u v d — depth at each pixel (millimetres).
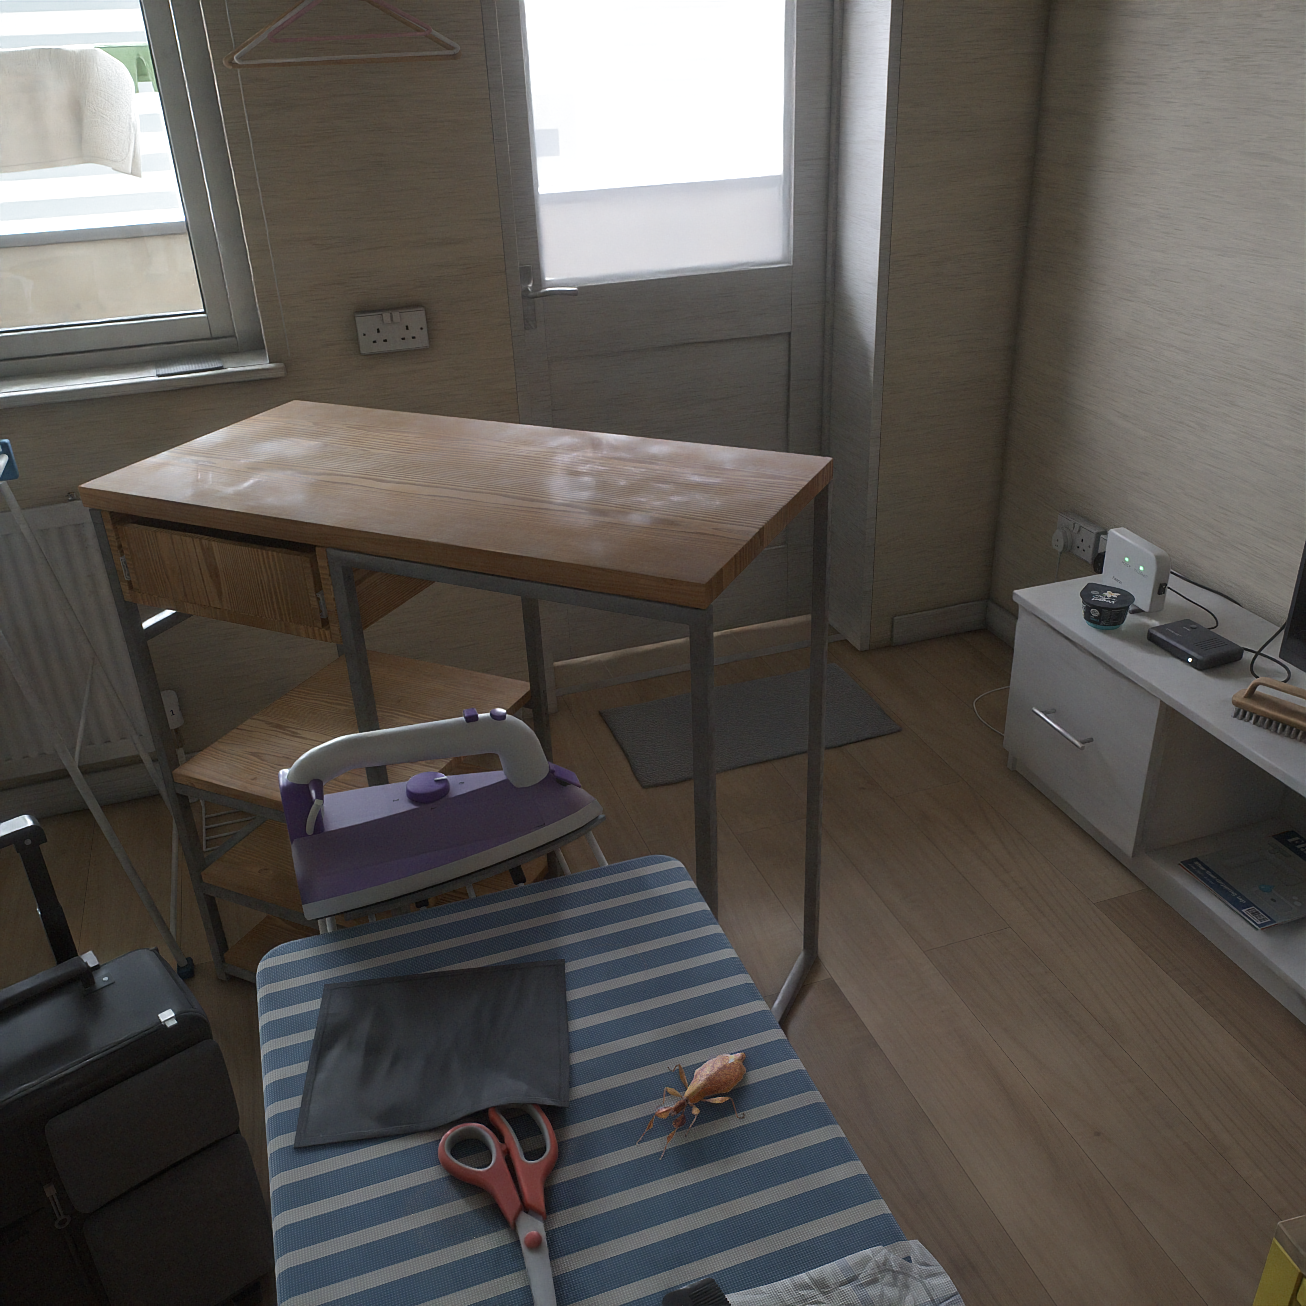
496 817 1095
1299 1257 804
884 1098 1972
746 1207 771
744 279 3054
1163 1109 1933
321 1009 939
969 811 2675
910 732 2979
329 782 2000
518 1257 745
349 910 1055
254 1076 2059
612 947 993
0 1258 1388
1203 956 2242
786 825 2651
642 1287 724
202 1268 1535
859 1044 2078
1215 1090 1964
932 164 2814
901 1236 750
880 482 3149
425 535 1593
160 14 2317
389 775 2013
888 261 2884
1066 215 2822
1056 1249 1721
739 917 2384
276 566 1714
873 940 2311
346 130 2376
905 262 2900
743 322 3104
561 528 1598
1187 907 2322
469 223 2529
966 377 3097
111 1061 1407
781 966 2256
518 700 2228
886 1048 2067
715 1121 832
